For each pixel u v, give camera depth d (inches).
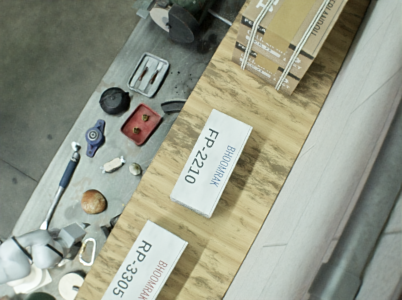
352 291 11.61
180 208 38.86
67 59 119.90
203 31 84.19
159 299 37.23
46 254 56.37
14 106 116.85
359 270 11.84
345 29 42.77
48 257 56.41
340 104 31.99
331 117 33.08
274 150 40.11
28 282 69.16
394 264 10.61
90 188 77.68
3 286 73.64
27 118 116.28
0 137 115.03
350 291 11.57
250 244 38.38
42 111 116.77
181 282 37.57
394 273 10.33
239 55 39.67
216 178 36.68
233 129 37.55
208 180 36.63
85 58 120.07
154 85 81.39
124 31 121.94
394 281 10.09
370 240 11.93
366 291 11.36
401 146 12.48
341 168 21.84
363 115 22.89
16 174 113.17
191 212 38.81
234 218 38.80
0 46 120.31
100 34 121.60
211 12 83.83
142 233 35.63
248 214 38.90
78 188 77.62
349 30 42.77
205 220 38.70
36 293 55.49
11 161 113.82
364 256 11.88
